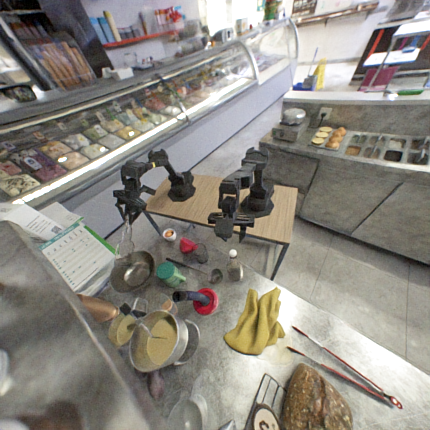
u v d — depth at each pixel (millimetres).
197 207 1136
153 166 730
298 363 561
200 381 560
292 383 495
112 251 855
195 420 514
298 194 1679
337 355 564
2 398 228
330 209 1624
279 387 533
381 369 540
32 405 220
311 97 1440
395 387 518
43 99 1616
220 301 705
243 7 6267
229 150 3183
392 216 1326
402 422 483
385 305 1385
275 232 943
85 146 2097
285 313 651
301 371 507
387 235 1455
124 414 202
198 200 1178
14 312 293
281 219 994
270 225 977
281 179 1673
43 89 3314
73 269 781
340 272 1574
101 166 1843
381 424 483
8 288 322
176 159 2475
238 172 526
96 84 1883
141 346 476
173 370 585
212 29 7132
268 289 713
